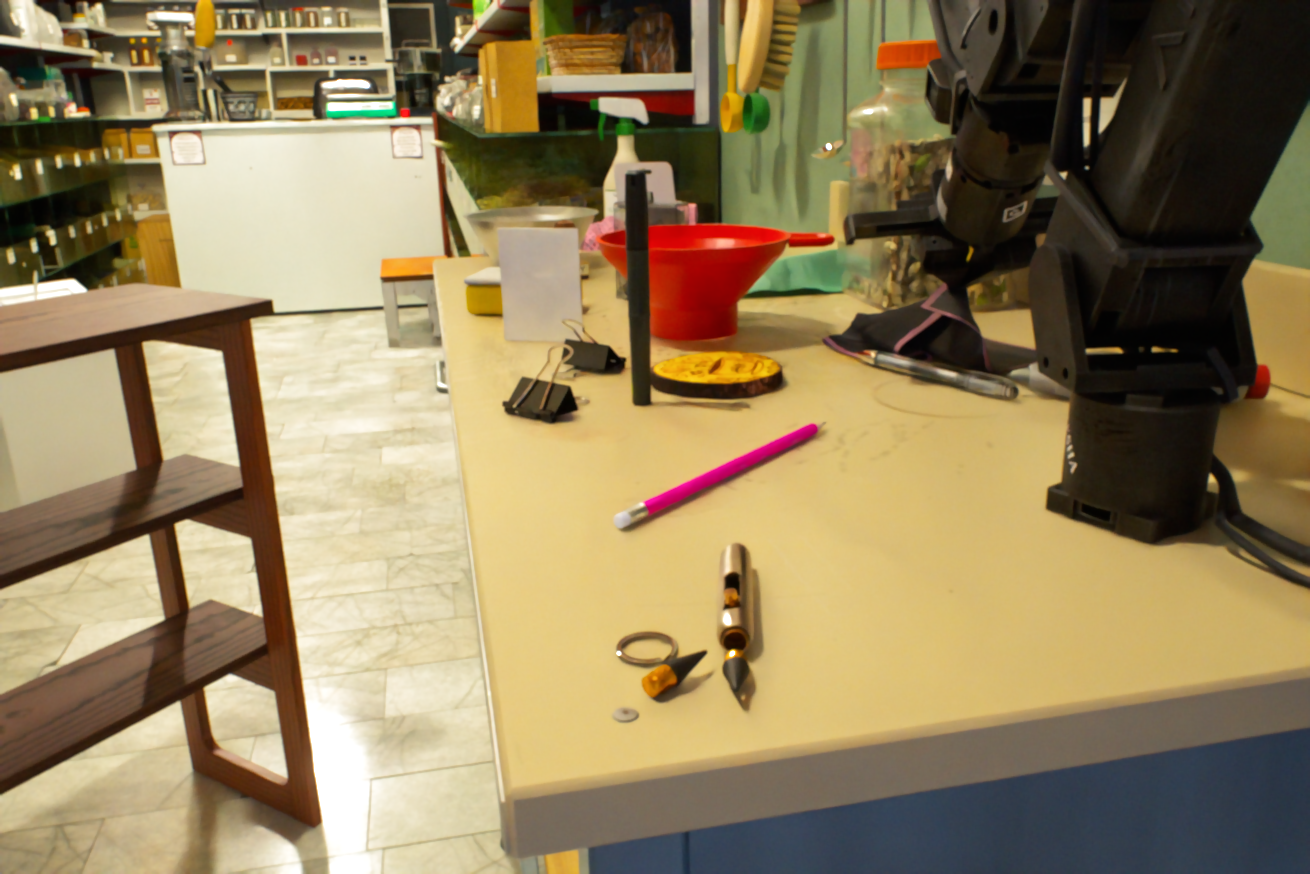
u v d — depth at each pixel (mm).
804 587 422
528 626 395
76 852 1565
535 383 659
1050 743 339
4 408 2674
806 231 1554
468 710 1908
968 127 593
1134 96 416
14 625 2255
